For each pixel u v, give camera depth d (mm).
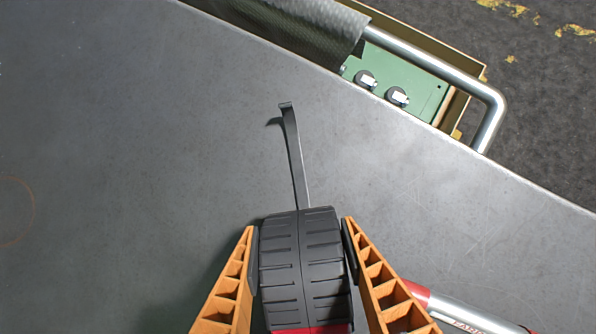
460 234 169
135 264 192
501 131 964
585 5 973
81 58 214
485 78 989
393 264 172
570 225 162
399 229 174
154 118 201
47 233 203
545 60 969
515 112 965
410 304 82
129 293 190
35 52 220
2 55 224
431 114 958
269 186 186
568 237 161
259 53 196
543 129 947
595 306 156
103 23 215
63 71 215
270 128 190
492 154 961
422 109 963
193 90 199
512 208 166
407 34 933
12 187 210
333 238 118
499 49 993
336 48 269
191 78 200
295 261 114
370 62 1000
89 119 208
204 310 86
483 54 998
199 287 185
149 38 208
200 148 194
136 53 208
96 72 211
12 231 206
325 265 111
